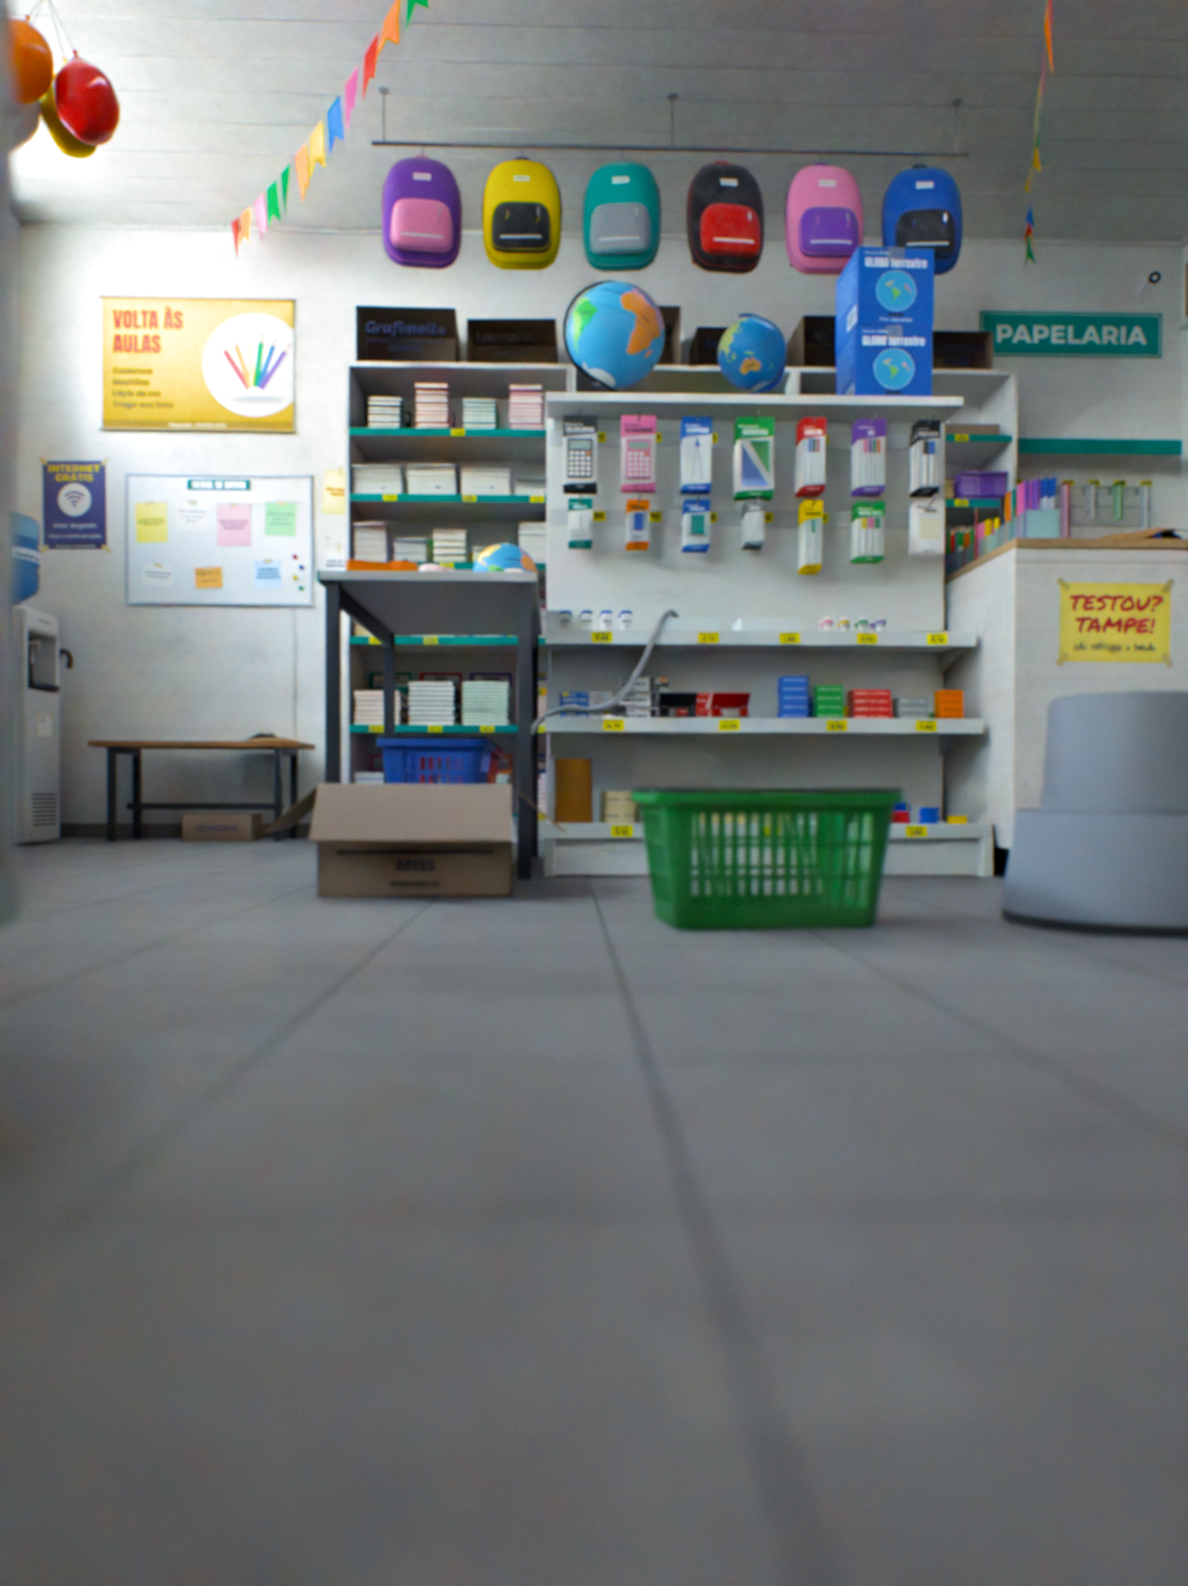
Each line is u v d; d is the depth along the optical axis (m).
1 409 0.874
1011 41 3.884
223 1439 0.394
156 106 4.265
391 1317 0.485
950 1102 0.821
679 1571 0.328
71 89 3.333
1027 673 2.882
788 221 4.134
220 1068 0.916
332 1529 0.346
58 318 5.170
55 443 5.176
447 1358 0.450
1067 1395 0.424
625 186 4.089
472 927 1.856
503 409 5.222
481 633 3.783
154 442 5.189
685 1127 0.759
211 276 5.189
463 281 5.222
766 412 3.253
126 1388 0.427
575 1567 0.330
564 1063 0.936
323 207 5.003
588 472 3.161
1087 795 1.842
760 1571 0.328
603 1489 0.366
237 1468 0.377
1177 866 1.733
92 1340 0.464
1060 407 5.309
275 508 5.199
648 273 5.247
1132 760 1.801
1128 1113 0.794
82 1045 0.997
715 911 1.815
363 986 1.299
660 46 3.914
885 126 4.383
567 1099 0.827
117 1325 0.477
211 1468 0.377
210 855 3.842
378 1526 0.348
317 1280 0.522
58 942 1.664
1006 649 2.930
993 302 5.295
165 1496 0.362
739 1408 0.414
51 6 3.720
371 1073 0.901
